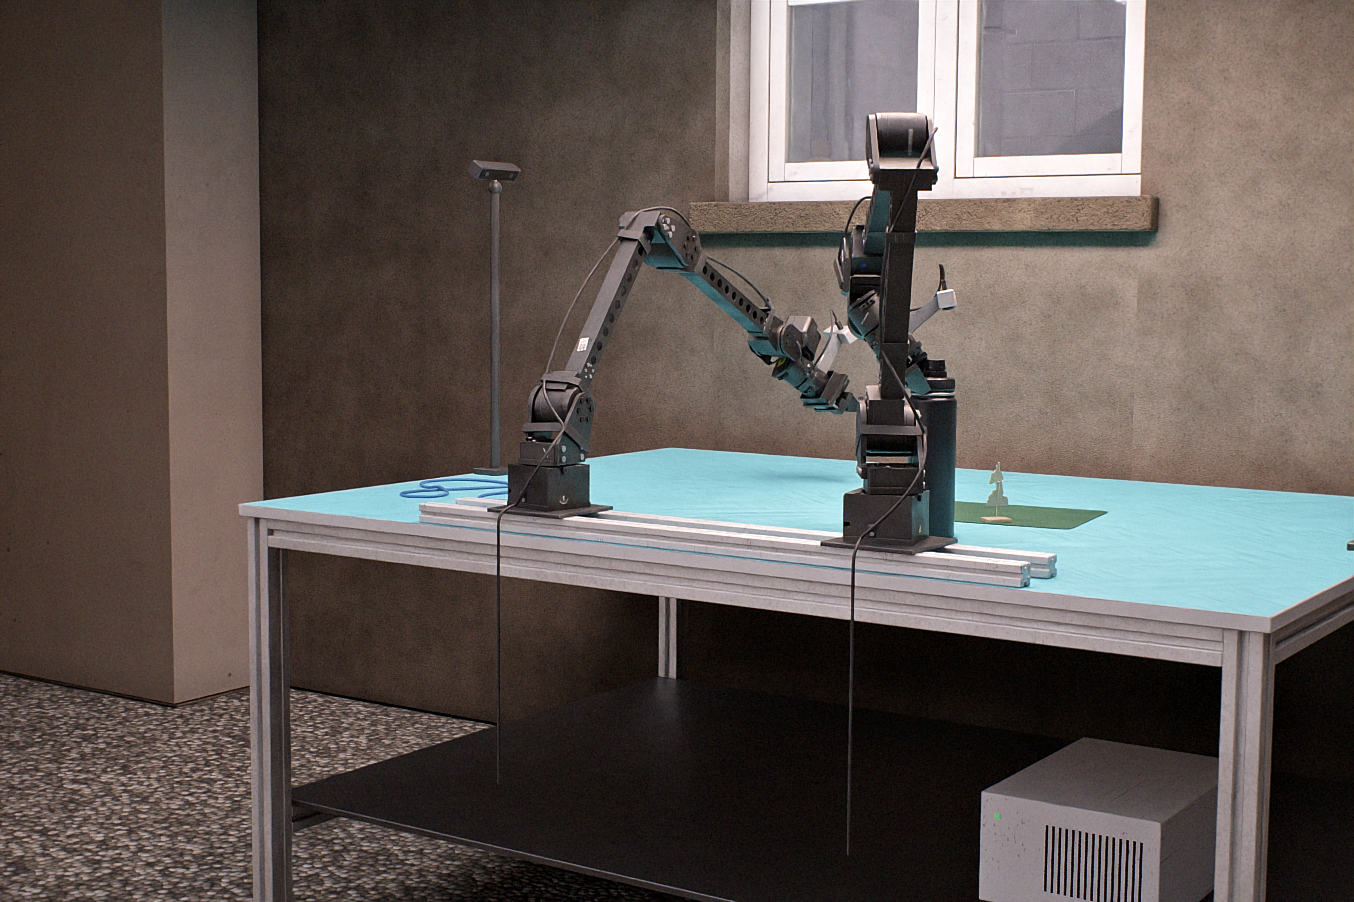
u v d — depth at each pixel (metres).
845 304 4.070
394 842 3.743
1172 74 3.635
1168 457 3.697
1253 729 2.209
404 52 4.709
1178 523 2.997
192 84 4.812
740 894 2.739
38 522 5.136
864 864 2.882
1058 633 2.339
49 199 5.008
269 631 3.146
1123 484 3.549
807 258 4.114
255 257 5.031
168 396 4.807
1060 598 2.324
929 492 2.787
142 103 4.778
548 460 2.810
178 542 4.863
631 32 4.325
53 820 3.872
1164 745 3.746
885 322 2.463
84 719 4.739
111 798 4.036
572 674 4.563
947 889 2.768
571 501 2.831
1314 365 3.527
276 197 4.995
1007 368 3.872
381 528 2.966
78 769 4.267
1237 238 3.589
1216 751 3.688
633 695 4.019
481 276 4.626
